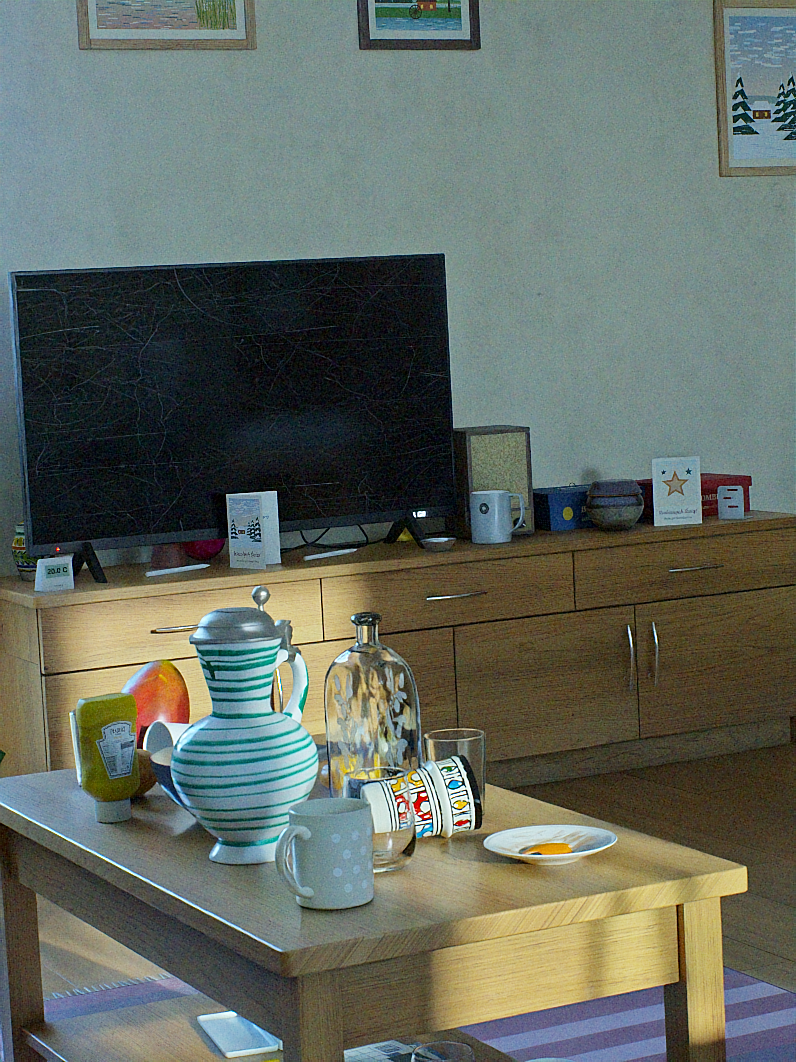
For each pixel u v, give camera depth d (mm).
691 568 5233
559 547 5103
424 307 5139
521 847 2563
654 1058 3286
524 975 2388
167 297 4873
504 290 5548
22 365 4745
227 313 4935
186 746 2571
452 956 2350
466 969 2358
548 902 2358
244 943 2309
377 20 5353
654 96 5699
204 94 5185
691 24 5734
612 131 5653
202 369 4917
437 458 5175
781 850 4465
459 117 5468
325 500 5061
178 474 4908
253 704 2581
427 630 4989
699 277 5787
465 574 5021
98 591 4642
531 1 5534
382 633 5294
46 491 4783
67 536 4808
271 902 2414
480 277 5517
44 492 4781
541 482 5623
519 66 5530
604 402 5688
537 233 5578
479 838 2650
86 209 5081
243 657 2561
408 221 5425
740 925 3962
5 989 3104
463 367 5511
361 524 5105
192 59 5168
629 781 5157
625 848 2568
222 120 5207
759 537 5352
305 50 5286
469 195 5491
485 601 5047
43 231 5041
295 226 5300
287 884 2355
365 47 5333
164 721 3091
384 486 5122
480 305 5522
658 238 5728
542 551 5084
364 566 4897
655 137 5707
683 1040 2478
